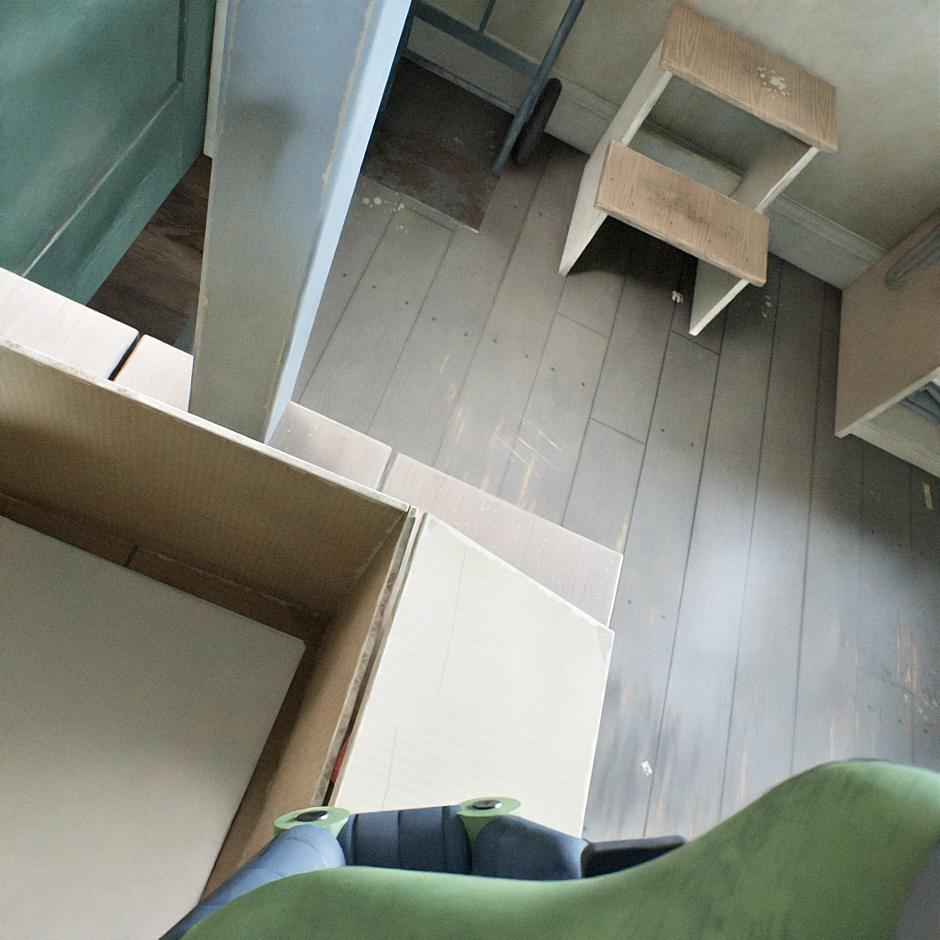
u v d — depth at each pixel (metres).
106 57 1.119
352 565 0.364
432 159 1.855
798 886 0.068
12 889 0.333
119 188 1.324
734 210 1.775
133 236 1.480
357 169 0.320
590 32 1.823
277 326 0.356
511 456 1.575
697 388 1.825
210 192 0.303
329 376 1.516
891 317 1.894
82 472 0.356
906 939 0.057
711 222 1.729
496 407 1.614
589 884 0.085
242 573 0.408
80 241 1.268
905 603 1.751
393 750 0.270
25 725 0.359
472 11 1.862
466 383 1.615
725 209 1.765
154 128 1.355
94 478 0.358
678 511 1.653
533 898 0.085
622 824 1.330
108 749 0.366
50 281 1.227
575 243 1.782
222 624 0.406
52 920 0.333
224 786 0.375
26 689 0.366
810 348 2.017
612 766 1.368
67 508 0.396
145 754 0.370
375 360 1.567
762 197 1.789
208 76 1.488
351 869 0.101
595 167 1.895
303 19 0.235
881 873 0.066
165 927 0.344
